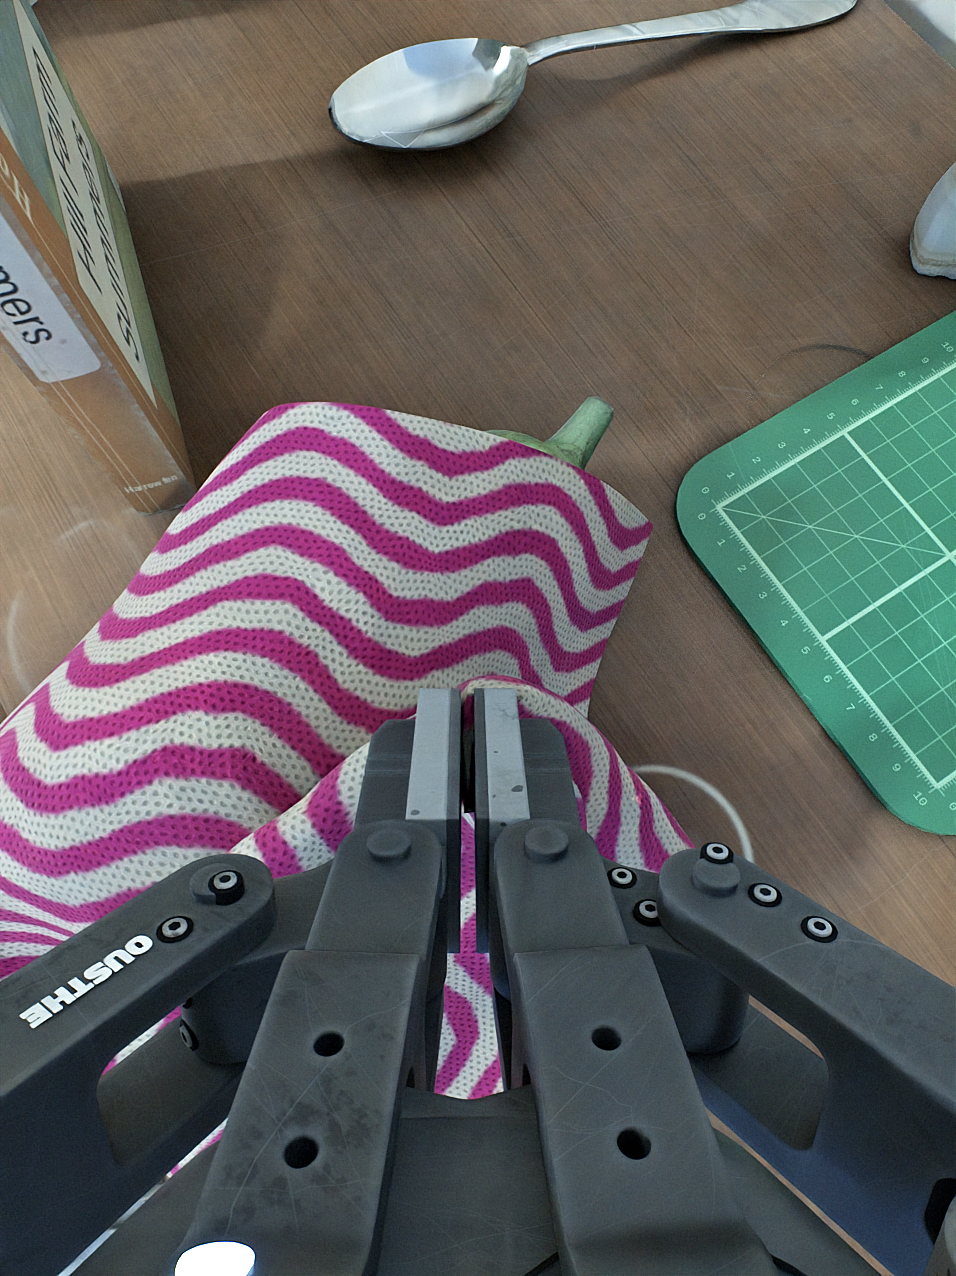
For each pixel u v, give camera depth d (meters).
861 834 0.235
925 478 0.266
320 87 0.314
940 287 0.294
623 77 0.320
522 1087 0.073
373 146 0.288
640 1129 0.063
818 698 0.243
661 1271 0.052
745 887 0.094
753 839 0.233
